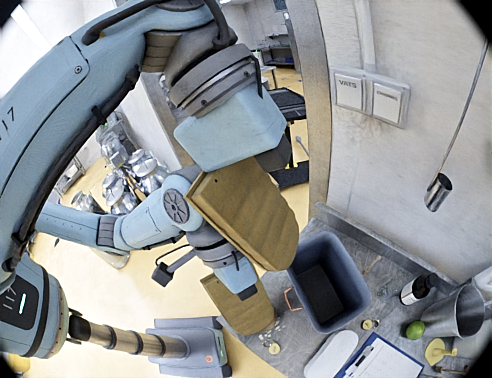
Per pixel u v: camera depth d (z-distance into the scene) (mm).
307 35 275
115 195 1511
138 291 1440
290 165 1917
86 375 675
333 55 275
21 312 123
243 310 304
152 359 780
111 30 53
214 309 1247
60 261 1895
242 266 230
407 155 283
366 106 270
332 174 514
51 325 192
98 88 69
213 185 173
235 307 299
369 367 213
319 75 336
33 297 179
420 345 181
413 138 249
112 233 386
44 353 132
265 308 324
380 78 209
